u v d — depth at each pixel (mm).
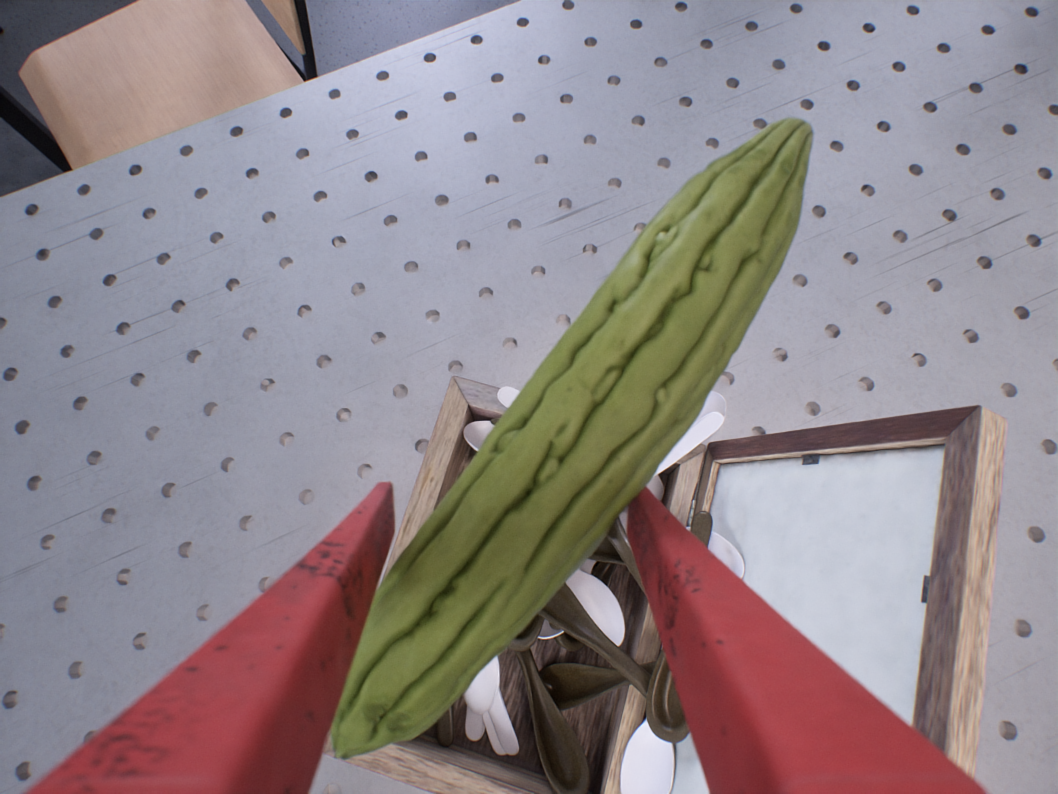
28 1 1840
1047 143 585
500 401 448
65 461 530
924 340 536
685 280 139
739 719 85
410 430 528
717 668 94
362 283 567
